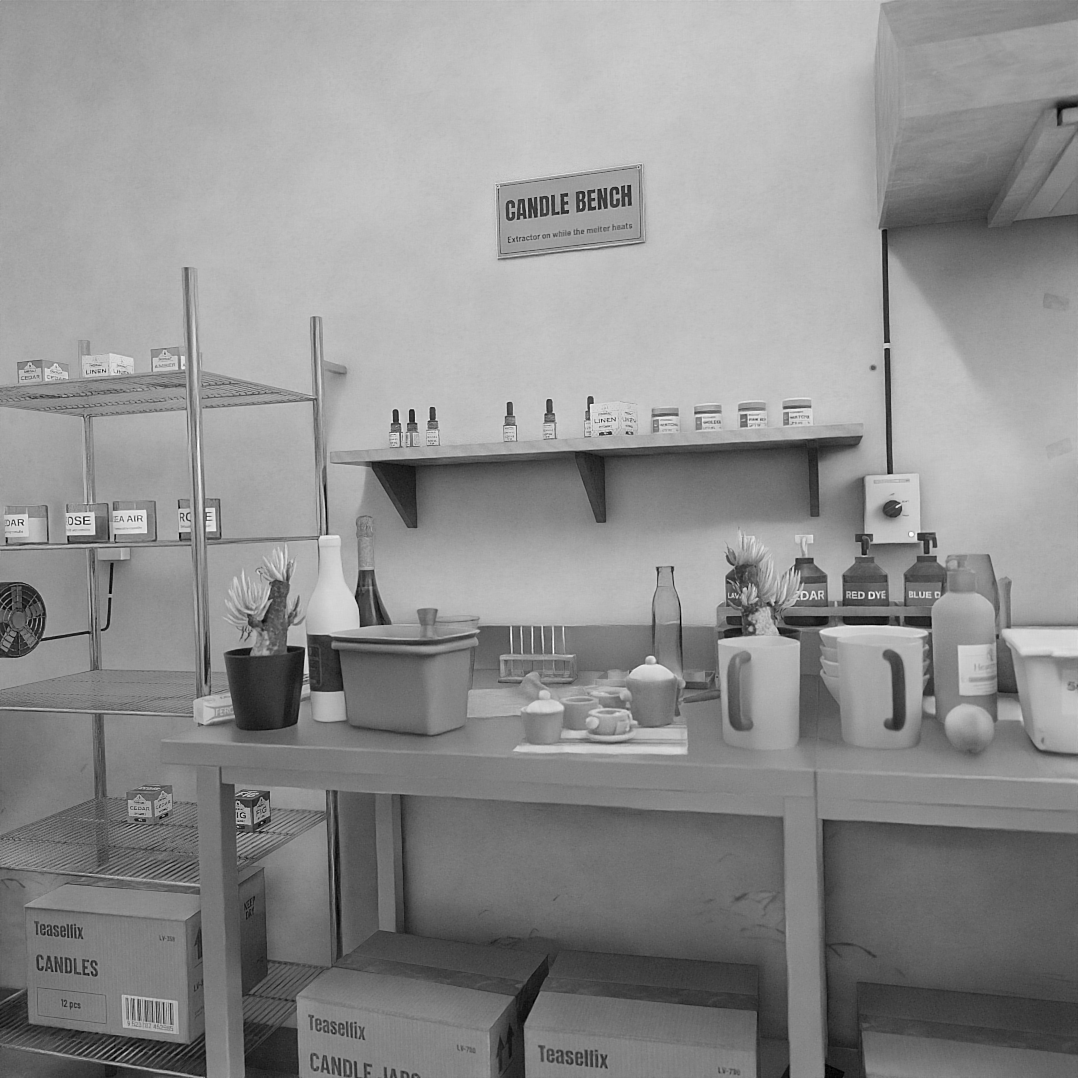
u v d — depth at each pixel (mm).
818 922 1156
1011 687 1520
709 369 1803
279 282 2062
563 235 1870
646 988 1529
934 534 1582
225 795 1409
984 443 1669
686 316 1813
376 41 1982
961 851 1696
